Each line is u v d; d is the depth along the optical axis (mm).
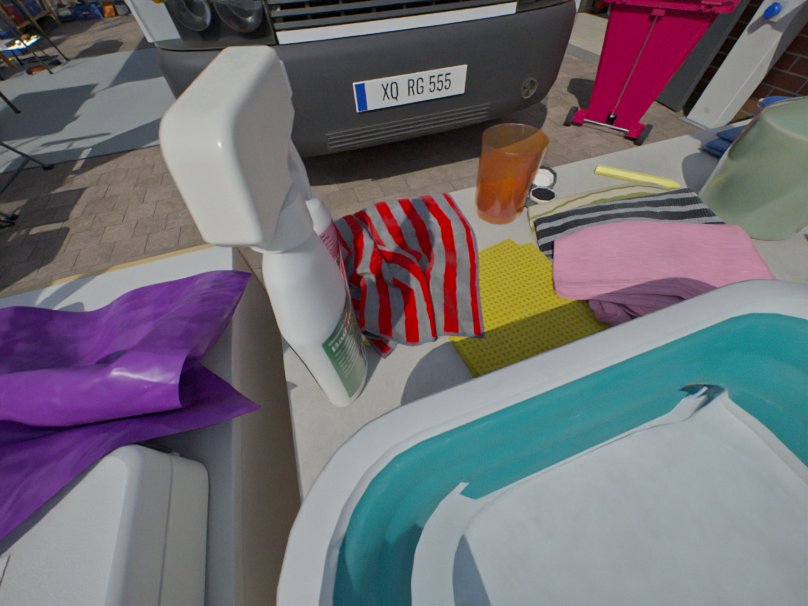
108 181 1985
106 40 4217
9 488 163
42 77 3314
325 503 137
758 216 374
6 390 206
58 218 1758
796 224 367
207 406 238
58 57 3780
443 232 383
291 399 287
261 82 114
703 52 2081
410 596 171
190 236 1625
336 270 196
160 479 182
